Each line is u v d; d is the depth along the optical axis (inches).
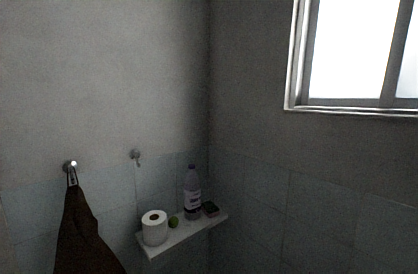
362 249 20.63
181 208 37.48
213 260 43.93
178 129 33.91
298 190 25.46
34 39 20.18
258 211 31.39
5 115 19.75
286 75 24.69
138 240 30.27
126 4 25.21
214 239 42.46
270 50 25.96
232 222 36.90
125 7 25.20
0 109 19.45
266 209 30.05
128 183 29.58
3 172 20.38
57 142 22.96
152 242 28.35
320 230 23.90
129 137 28.49
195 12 32.10
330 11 22.51
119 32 25.24
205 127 37.99
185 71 32.80
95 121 25.21
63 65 22.09
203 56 34.71
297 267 27.12
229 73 32.38
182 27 31.02
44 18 20.39
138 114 28.78
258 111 28.82
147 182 31.66
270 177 28.65
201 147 38.14
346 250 21.88
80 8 22.20
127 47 26.19
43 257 24.00
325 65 23.66
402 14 17.13
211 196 41.16
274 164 27.87
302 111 23.27
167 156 33.32
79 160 24.78
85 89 23.88
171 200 35.56
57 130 22.76
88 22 22.91
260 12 26.37
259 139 29.36
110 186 27.88
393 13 18.55
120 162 28.26
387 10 18.84
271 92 26.69
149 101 29.55
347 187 20.98
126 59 26.37
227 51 32.07
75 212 23.74
